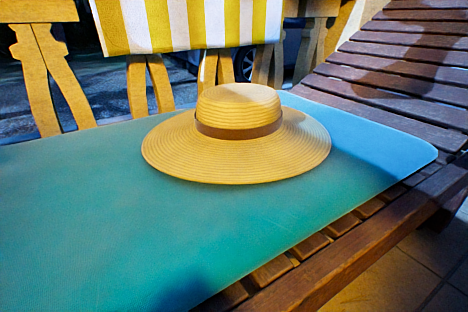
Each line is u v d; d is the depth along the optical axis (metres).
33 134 1.313
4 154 0.470
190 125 0.514
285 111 0.605
